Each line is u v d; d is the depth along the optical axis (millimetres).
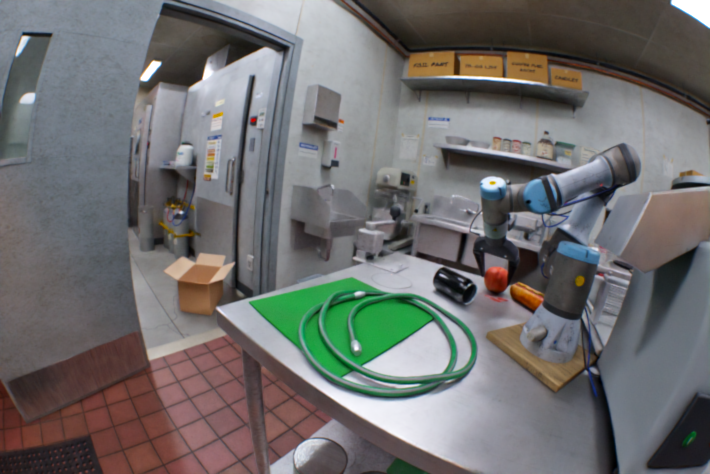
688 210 115
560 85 1592
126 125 908
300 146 1919
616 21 821
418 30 2277
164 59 3043
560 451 193
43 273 635
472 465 205
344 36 1929
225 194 2381
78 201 774
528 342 410
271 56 1911
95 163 815
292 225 2057
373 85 2423
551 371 338
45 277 646
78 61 554
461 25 1968
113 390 952
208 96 2539
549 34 1532
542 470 174
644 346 185
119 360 1035
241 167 2260
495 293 732
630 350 221
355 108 2302
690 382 70
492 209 543
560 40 1531
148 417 903
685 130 904
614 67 1277
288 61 1598
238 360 1537
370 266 855
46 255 648
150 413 933
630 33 814
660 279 187
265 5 1292
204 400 1147
